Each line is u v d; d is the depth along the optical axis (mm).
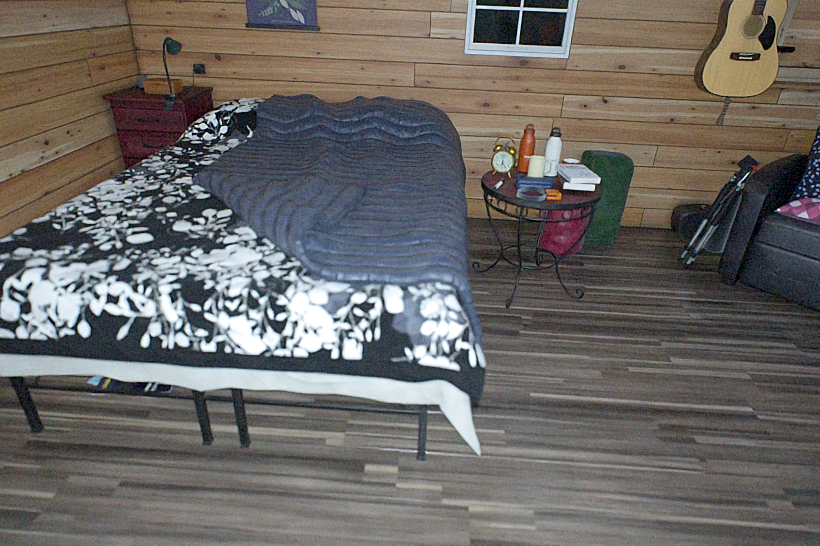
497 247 3180
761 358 2280
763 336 2432
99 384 1969
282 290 1411
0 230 2280
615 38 3012
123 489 1578
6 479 1593
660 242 3335
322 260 1514
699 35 2979
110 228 1732
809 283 2541
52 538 1432
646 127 3232
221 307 1394
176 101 2868
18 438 1736
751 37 2789
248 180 1987
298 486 1610
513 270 2922
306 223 1517
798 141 3219
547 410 1945
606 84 3130
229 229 1760
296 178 1979
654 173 3363
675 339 2384
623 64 3074
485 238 3291
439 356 1379
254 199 1740
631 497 1619
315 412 1892
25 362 1533
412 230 1673
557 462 1730
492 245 3203
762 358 2280
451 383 1403
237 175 2160
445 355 1373
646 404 1994
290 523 1498
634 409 1967
